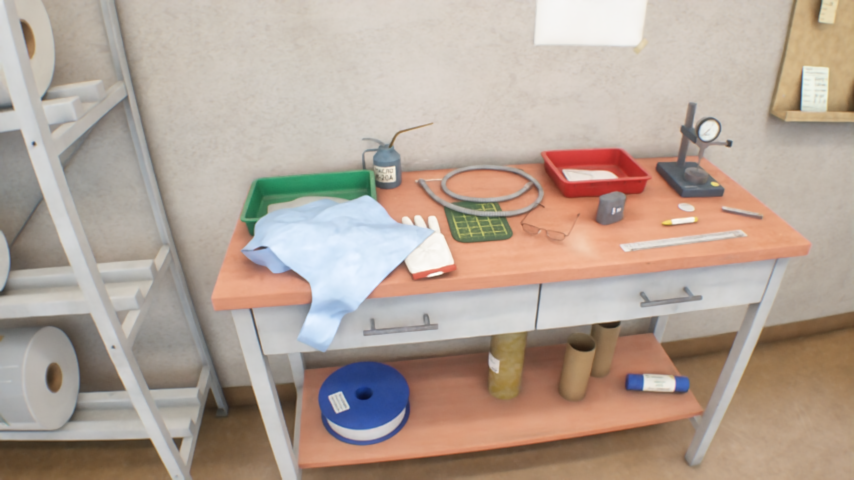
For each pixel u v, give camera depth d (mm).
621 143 1503
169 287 1571
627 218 1227
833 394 1793
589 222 1214
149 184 1373
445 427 1509
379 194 1345
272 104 1326
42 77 1017
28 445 1655
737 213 1237
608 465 1624
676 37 1352
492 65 1343
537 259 1092
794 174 1634
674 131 1502
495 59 1336
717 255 1099
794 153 1591
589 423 1504
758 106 1488
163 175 1384
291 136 1377
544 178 1409
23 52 776
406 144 1430
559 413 1540
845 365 1913
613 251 1112
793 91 1457
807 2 1313
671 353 1995
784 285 1900
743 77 1433
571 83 1392
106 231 1446
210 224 1479
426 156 1455
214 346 1711
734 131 1524
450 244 1145
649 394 1585
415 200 1315
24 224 1380
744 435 1680
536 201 1275
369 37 1270
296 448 1531
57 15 1128
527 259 1093
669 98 1445
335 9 1225
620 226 1197
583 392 1567
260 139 1370
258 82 1292
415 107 1379
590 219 1225
